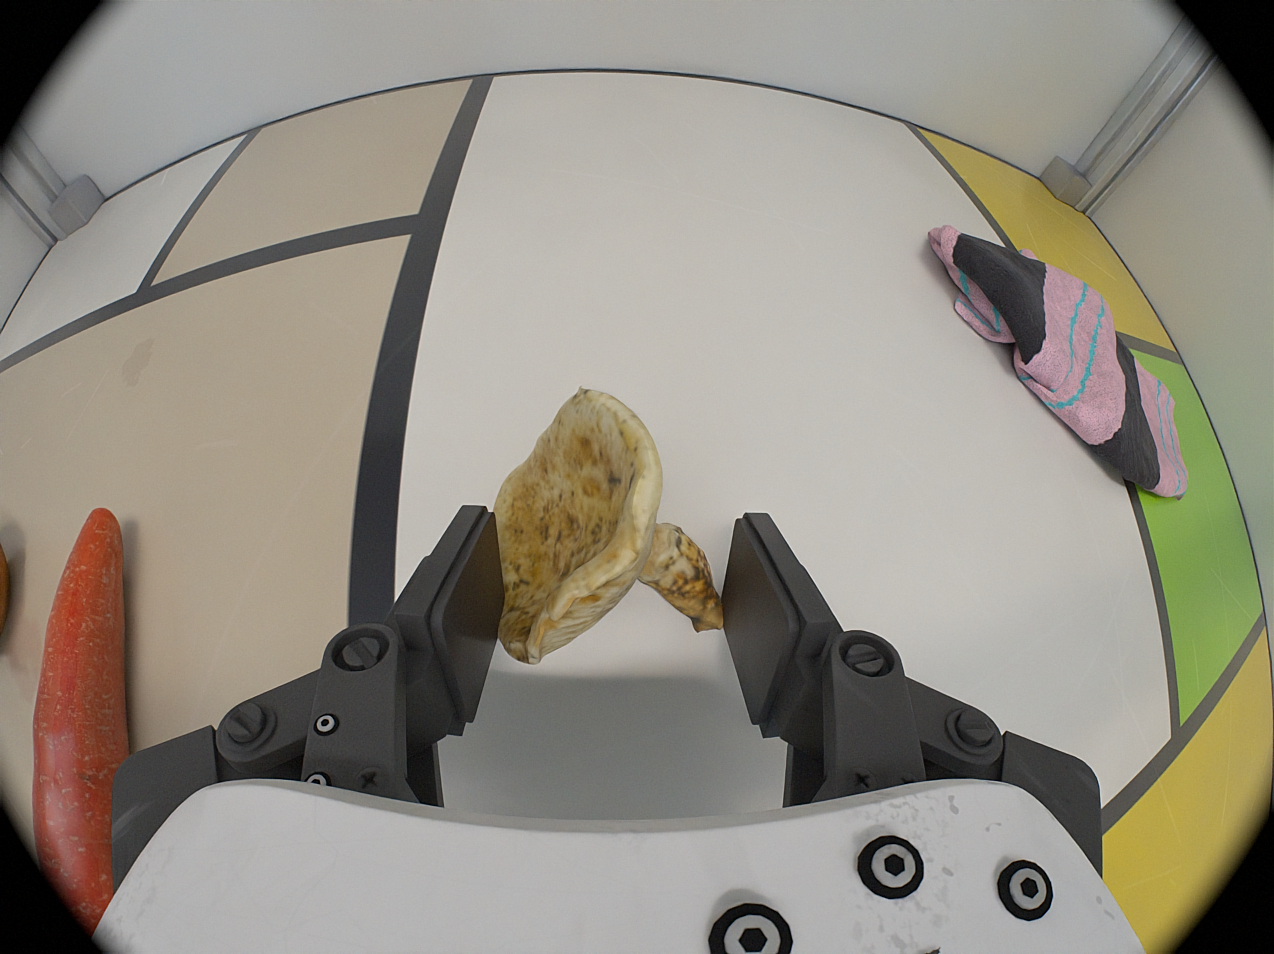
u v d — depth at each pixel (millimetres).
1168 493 145
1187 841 77
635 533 70
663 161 192
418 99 213
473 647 78
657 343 147
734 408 140
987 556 130
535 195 173
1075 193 271
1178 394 200
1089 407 142
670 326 150
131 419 116
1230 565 146
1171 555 141
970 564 128
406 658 61
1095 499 146
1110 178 238
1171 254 210
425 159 182
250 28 136
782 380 146
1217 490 170
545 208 170
